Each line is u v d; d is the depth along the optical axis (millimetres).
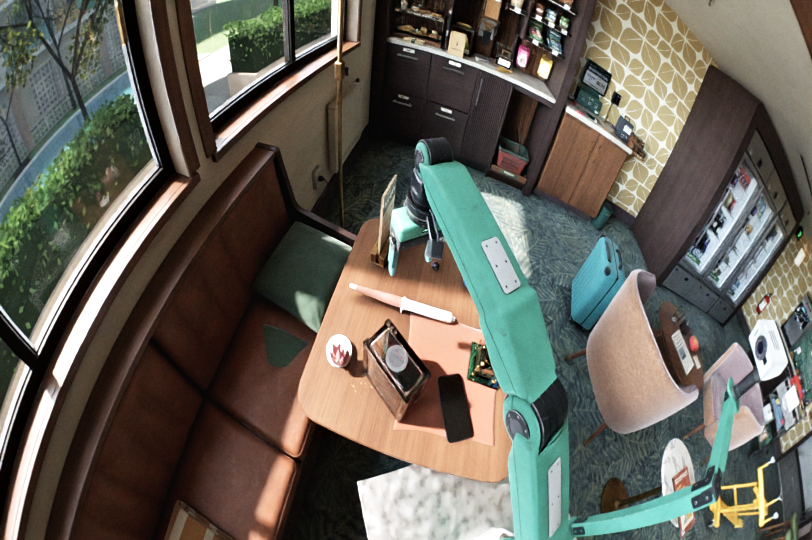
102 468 275
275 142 1193
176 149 635
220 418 734
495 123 2320
